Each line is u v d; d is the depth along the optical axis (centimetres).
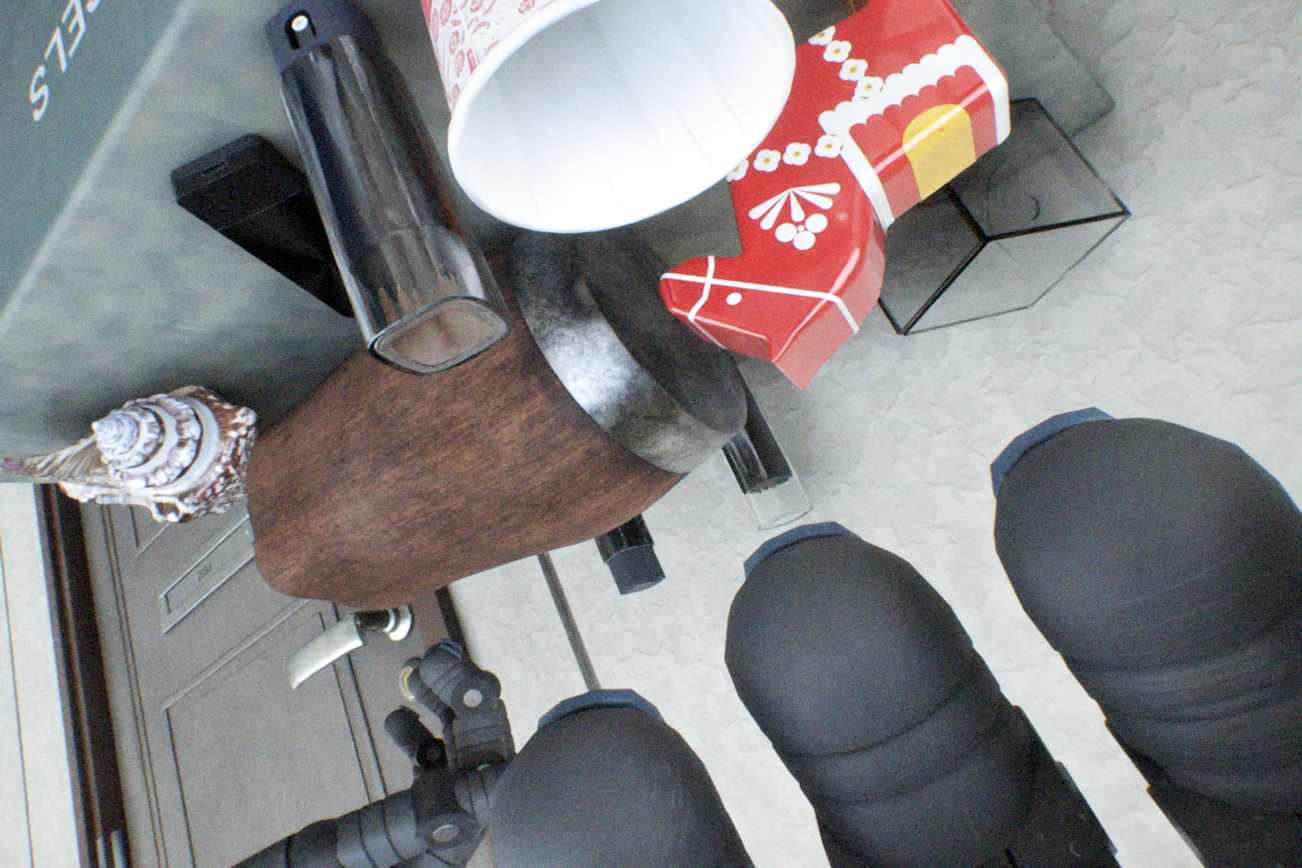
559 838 6.9
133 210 28.9
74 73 30.1
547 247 31.3
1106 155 45.8
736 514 58.8
